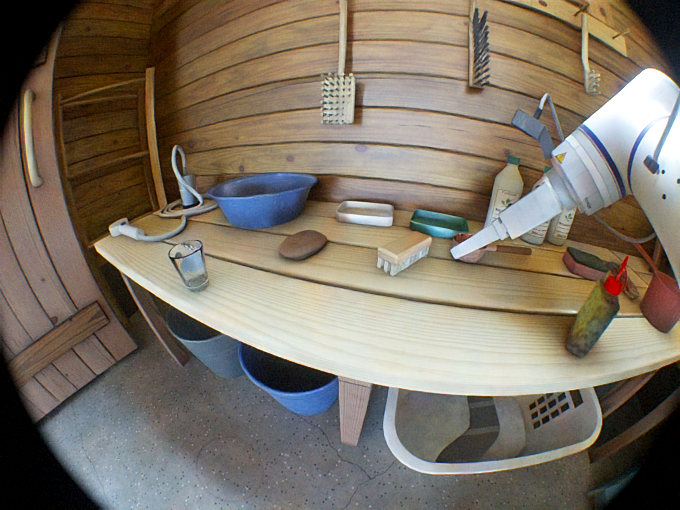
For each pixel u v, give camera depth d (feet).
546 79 0.994
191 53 1.546
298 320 0.720
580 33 0.608
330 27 1.266
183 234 1.297
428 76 1.315
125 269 0.892
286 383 1.959
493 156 1.445
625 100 0.239
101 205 1.747
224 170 2.150
